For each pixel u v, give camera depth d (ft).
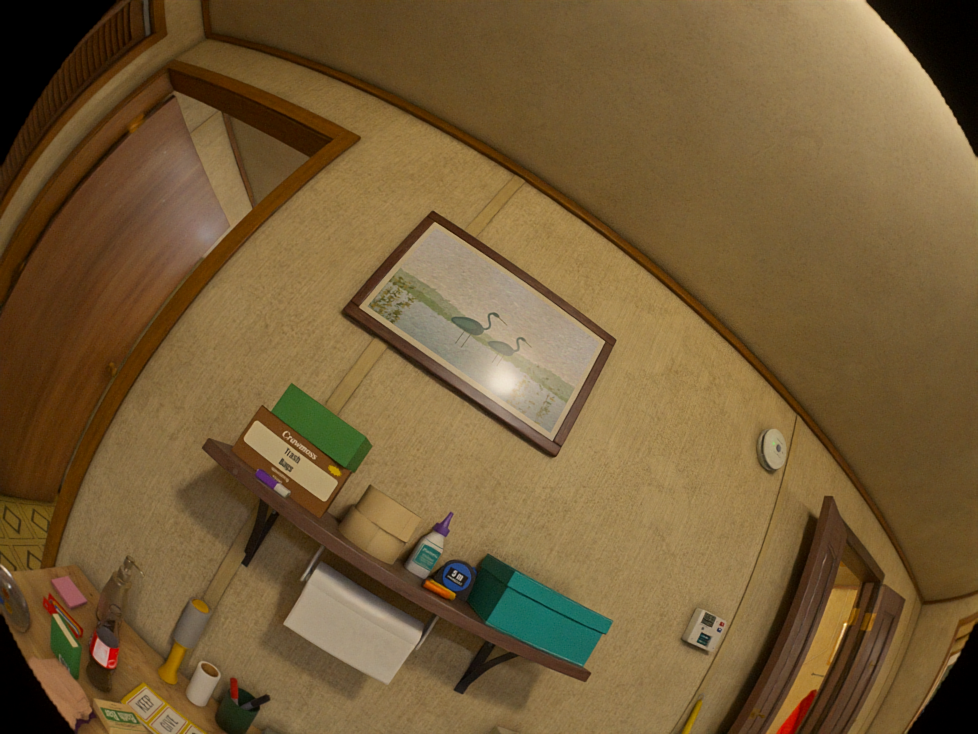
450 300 2.912
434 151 3.283
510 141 3.222
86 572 1.709
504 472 2.778
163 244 4.858
